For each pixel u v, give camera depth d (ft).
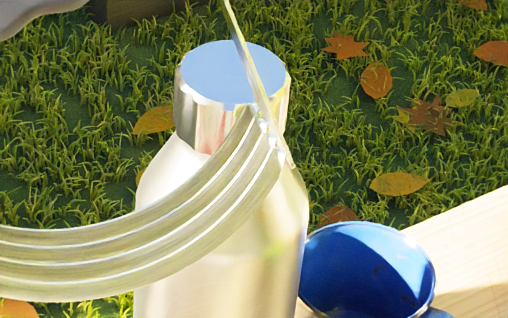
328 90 7.488
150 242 1.443
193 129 1.982
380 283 2.775
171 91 7.381
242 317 2.149
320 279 2.765
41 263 1.424
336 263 2.751
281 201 2.072
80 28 7.762
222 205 1.440
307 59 7.690
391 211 6.783
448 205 6.846
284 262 2.119
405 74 7.653
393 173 6.874
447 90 7.496
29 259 1.458
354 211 6.710
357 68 7.661
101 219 6.588
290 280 2.173
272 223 2.066
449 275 2.968
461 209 3.134
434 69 7.623
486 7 8.114
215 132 1.967
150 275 1.413
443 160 7.110
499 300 2.920
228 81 1.974
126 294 6.221
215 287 2.095
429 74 7.610
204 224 1.445
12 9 1.271
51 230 1.493
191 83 1.964
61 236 1.498
